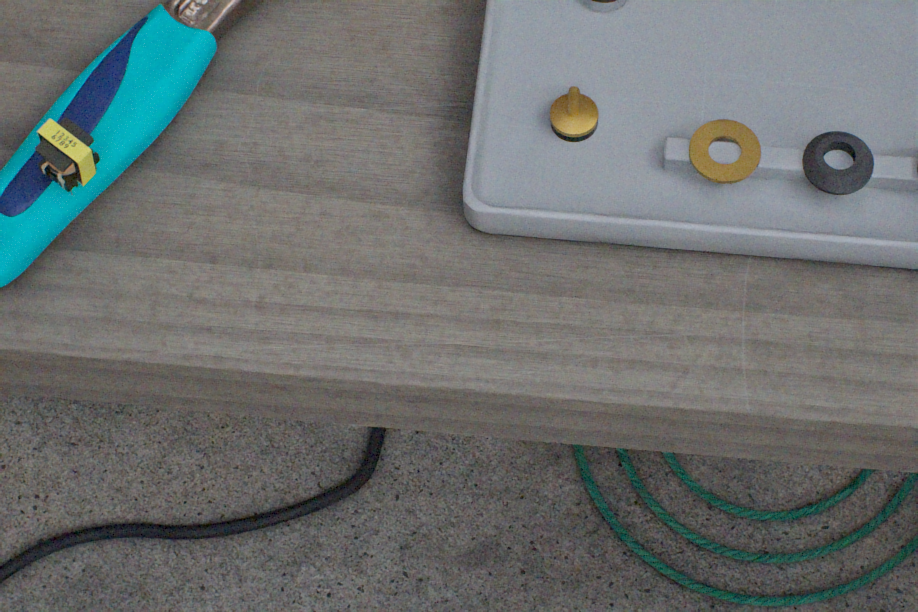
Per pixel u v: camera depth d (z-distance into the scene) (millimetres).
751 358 708
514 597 1525
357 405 725
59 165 703
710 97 744
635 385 705
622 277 721
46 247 732
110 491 1566
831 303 715
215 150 745
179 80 740
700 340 711
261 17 767
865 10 757
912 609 1512
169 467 1573
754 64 749
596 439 728
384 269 725
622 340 712
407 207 734
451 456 1571
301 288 723
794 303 715
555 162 735
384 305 719
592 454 1568
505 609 1522
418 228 731
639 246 726
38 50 765
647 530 1543
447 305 719
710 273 721
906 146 734
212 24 751
